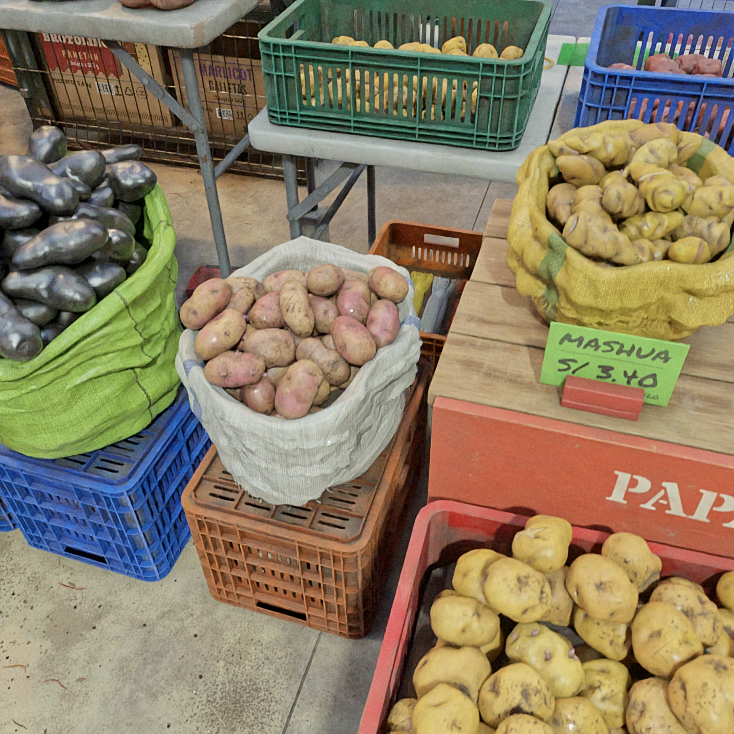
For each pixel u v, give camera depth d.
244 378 1.129
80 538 1.554
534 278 0.935
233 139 2.823
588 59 1.269
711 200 0.863
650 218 0.864
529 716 0.666
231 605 1.516
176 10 1.401
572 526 0.897
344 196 1.960
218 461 1.402
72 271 1.170
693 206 0.876
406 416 1.476
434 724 0.673
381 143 1.426
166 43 1.378
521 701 0.691
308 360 1.125
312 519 1.291
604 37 1.506
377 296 1.282
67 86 2.912
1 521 1.655
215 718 1.350
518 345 0.981
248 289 1.275
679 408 0.889
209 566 1.433
